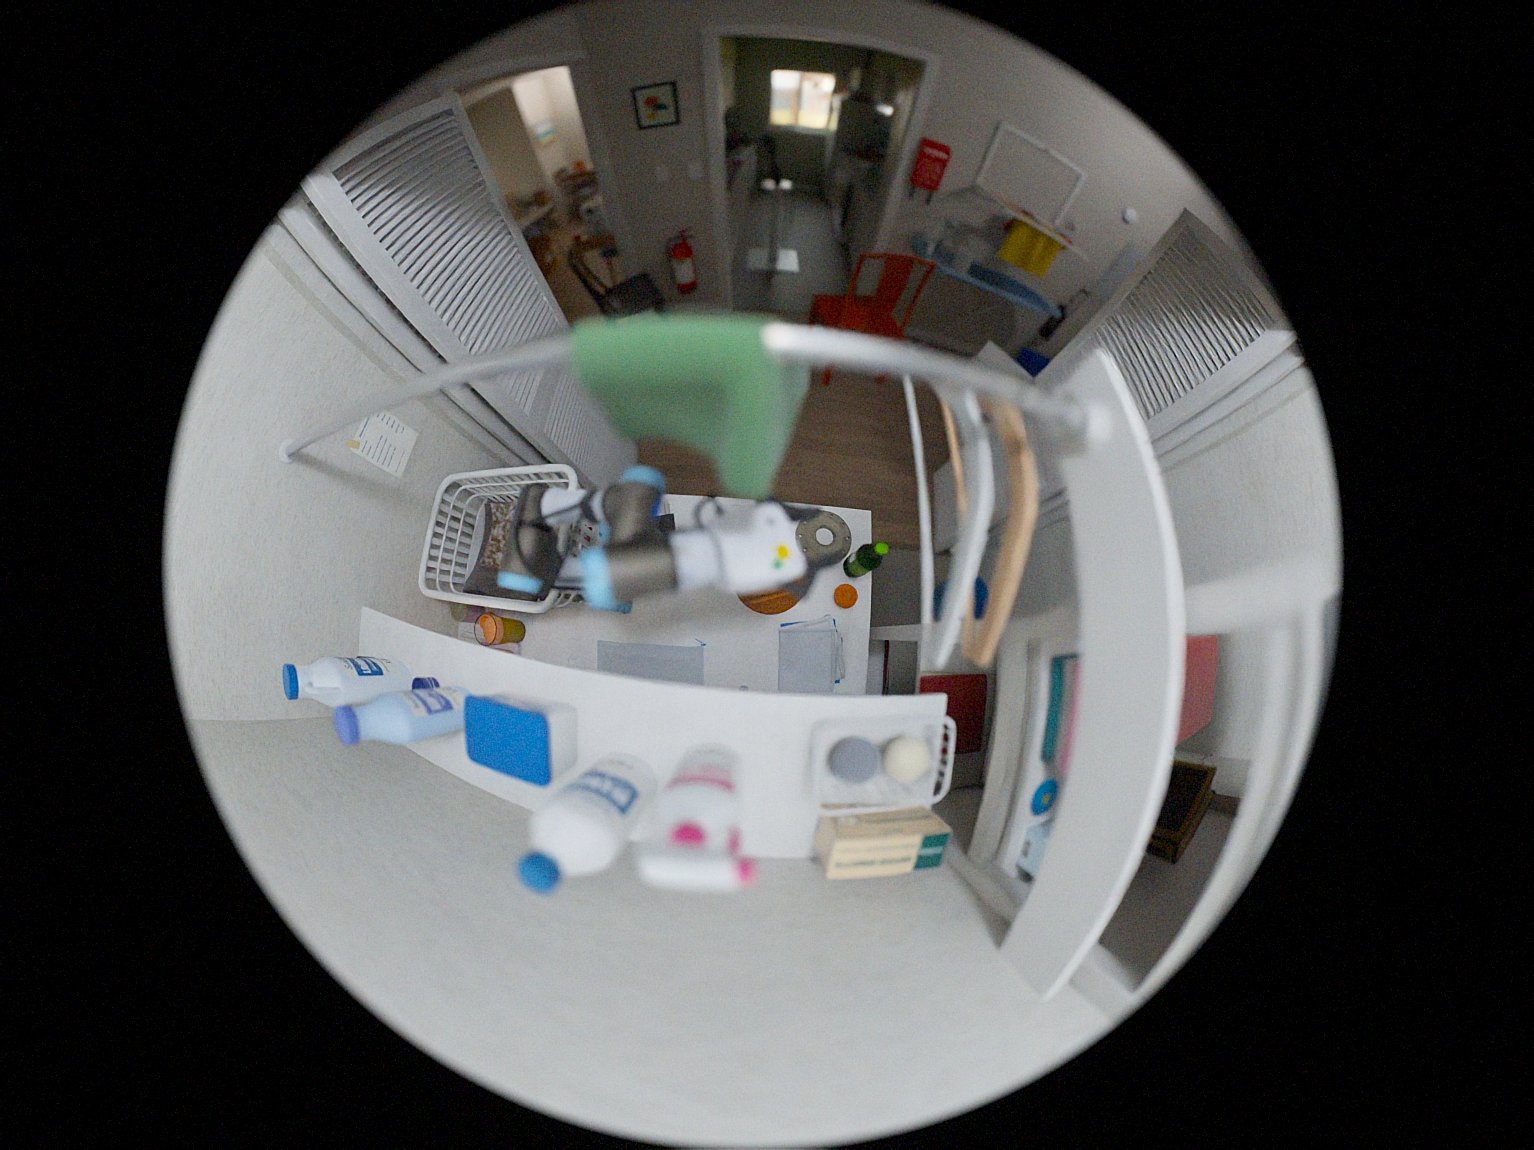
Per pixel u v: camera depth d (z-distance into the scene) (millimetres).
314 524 318
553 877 176
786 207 2763
